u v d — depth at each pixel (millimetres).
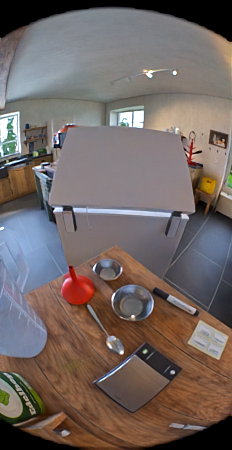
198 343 189
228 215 2278
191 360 161
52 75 1199
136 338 223
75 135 677
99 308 283
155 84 1694
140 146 655
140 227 703
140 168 629
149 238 742
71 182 621
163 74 1202
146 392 109
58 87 1799
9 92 1231
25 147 2773
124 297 305
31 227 1884
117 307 276
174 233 675
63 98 2583
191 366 148
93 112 3422
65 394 106
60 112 2818
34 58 523
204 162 2315
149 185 613
